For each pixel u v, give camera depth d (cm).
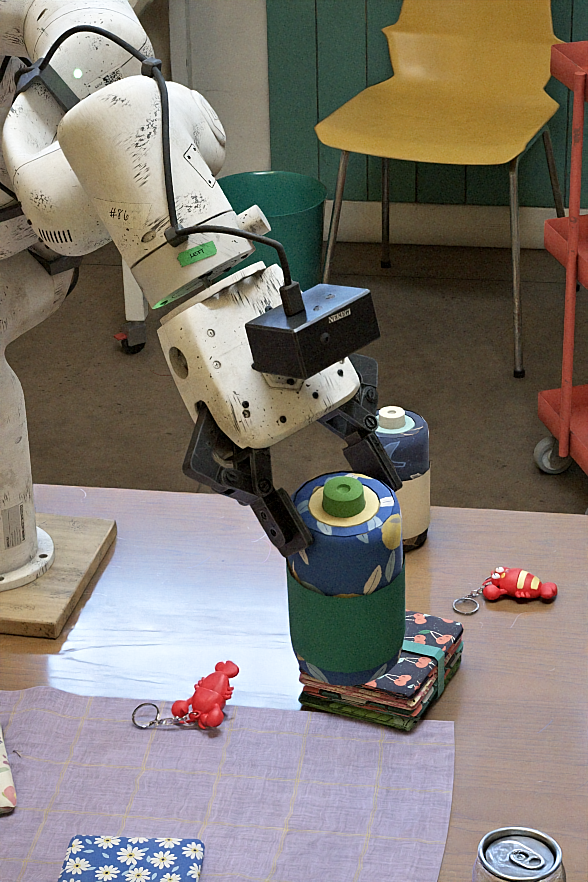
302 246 418.6
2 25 153.9
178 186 127.5
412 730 179.0
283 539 127.8
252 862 163.7
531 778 172.8
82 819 169.2
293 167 472.2
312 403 129.0
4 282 188.4
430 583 200.5
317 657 134.0
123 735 179.4
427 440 202.0
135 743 178.3
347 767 174.6
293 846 165.5
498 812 168.9
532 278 457.1
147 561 205.4
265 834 166.9
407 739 177.9
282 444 390.4
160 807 170.4
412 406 403.1
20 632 193.7
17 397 192.8
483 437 390.9
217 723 178.2
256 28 459.3
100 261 471.5
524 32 423.3
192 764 175.5
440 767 174.3
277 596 199.0
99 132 127.3
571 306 348.4
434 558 204.6
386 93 428.7
